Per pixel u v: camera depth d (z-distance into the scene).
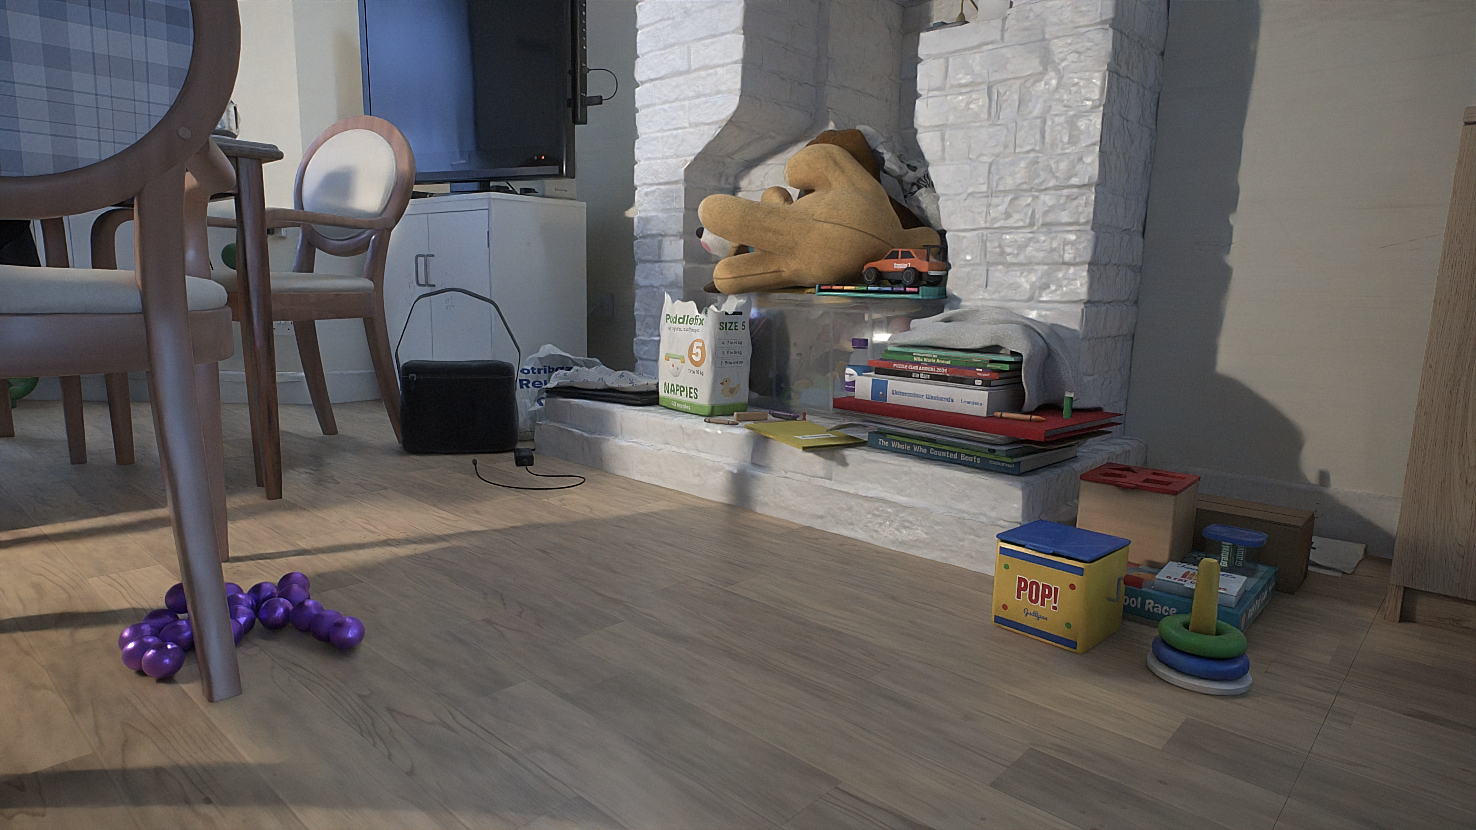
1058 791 0.845
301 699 0.989
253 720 0.942
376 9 2.861
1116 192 1.721
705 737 0.925
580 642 1.157
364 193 2.339
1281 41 1.668
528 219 2.672
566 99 2.549
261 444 1.817
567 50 2.532
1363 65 1.587
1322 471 1.691
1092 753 0.915
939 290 1.879
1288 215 1.687
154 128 0.904
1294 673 1.124
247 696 0.994
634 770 0.860
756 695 1.021
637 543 1.595
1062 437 1.440
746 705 0.996
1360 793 0.860
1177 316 1.840
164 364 0.969
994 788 0.846
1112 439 1.893
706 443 1.966
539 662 1.094
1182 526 1.383
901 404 1.645
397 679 1.041
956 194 1.841
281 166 3.025
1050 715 0.993
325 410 2.541
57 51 0.830
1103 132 1.633
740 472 1.854
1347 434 1.658
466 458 2.298
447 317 2.820
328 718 0.948
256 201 1.737
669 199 2.454
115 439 2.119
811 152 2.082
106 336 0.925
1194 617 1.093
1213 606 1.080
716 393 2.040
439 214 2.785
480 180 2.748
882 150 2.174
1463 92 1.500
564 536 1.627
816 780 0.851
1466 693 1.086
